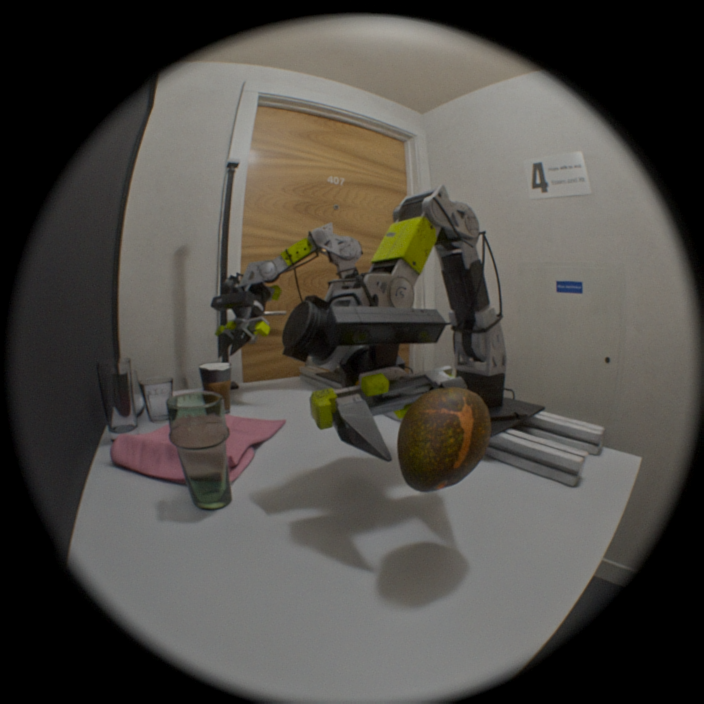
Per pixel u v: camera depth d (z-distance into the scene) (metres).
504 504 0.328
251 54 0.783
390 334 0.319
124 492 0.315
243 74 0.869
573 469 0.334
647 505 0.667
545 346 1.100
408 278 0.397
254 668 0.123
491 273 1.289
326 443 0.536
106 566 0.178
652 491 0.660
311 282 1.327
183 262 0.967
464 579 0.218
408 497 0.367
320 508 0.345
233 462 0.412
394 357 0.339
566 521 0.267
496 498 0.344
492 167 1.152
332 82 1.099
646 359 0.723
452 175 1.360
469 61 0.818
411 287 0.388
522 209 1.085
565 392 1.033
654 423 0.691
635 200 0.631
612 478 0.325
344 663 0.138
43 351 0.224
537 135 0.898
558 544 0.234
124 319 0.879
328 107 1.125
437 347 1.626
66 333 0.313
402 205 0.444
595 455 0.406
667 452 0.626
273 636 0.159
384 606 0.197
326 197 1.295
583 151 0.747
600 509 0.267
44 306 0.223
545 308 1.079
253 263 0.729
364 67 0.978
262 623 0.171
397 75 1.035
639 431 0.748
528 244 1.101
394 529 0.304
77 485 0.271
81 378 0.384
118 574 0.175
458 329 0.533
